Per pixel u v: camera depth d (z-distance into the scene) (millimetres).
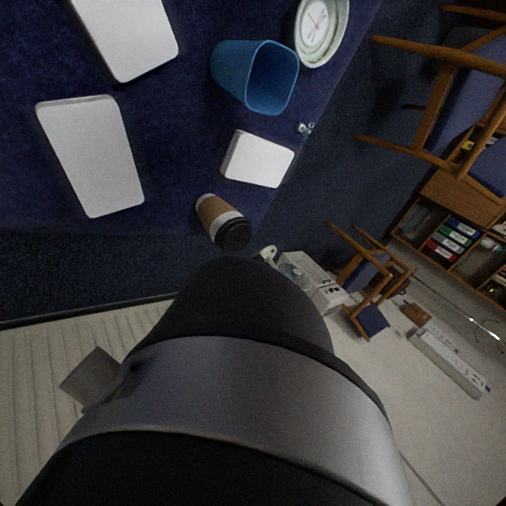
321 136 1467
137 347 62
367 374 1721
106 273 1218
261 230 1716
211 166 406
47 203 304
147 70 261
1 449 689
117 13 222
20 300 1053
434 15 1366
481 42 1061
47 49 227
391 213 2975
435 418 1638
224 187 448
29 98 238
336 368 52
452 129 1268
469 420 1751
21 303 1064
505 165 1225
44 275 1045
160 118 315
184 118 332
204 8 273
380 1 394
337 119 1453
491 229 2704
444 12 1394
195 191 419
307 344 54
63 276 1097
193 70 305
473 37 1431
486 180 1188
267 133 428
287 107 415
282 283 93
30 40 218
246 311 71
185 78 306
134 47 243
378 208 2647
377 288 1836
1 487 627
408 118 1877
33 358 902
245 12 297
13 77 224
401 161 2263
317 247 2392
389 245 3471
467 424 1710
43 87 239
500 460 1556
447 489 1264
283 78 287
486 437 1679
